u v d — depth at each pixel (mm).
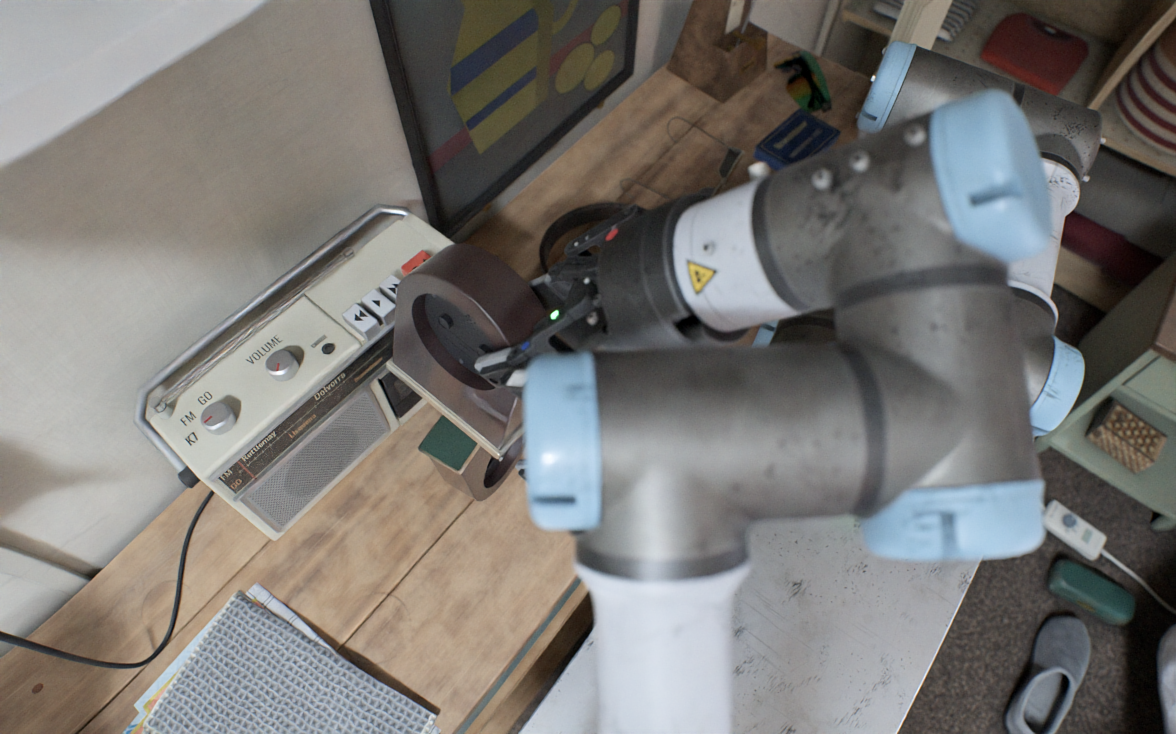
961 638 1343
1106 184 1624
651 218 333
